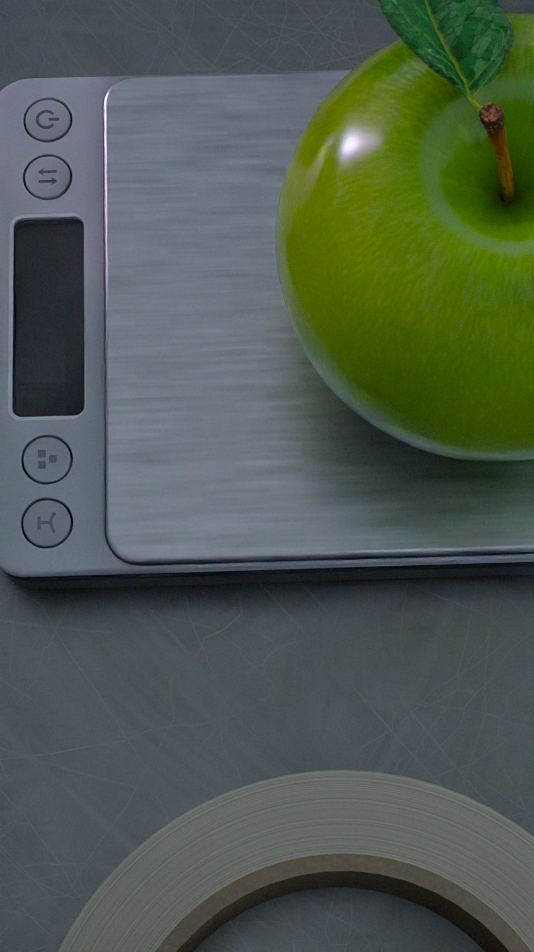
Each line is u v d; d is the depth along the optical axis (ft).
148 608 1.348
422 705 1.328
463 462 1.311
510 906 1.208
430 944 1.283
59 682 1.333
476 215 1.140
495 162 1.166
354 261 1.138
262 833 1.221
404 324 1.130
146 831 1.304
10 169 1.380
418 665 1.336
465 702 1.329
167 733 1.323
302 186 1.176
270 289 1.347
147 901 1.209
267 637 1.342
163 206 1.365
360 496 1.304
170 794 1.311
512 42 1.152
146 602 1.349
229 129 1.382
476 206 1.149
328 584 1.353
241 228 1.361
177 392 1.326
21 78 1.465
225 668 1.336
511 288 1.113
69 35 1.475
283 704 1.329
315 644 1.340
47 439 1.322
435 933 1.285
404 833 1.221
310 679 1.333
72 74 1.466
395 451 1.313
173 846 1.219
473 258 1.116
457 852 1.217
